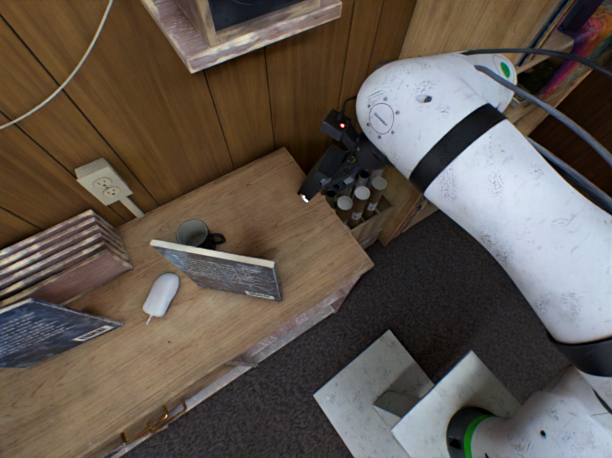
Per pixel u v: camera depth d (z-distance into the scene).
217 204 0.941
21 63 0.488
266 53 0.724
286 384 1.489
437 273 1.751
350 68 0.928
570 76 1.087
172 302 0.811
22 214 0.698
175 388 0.726
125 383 0.727
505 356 1.570
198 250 0.553
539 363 1.560
